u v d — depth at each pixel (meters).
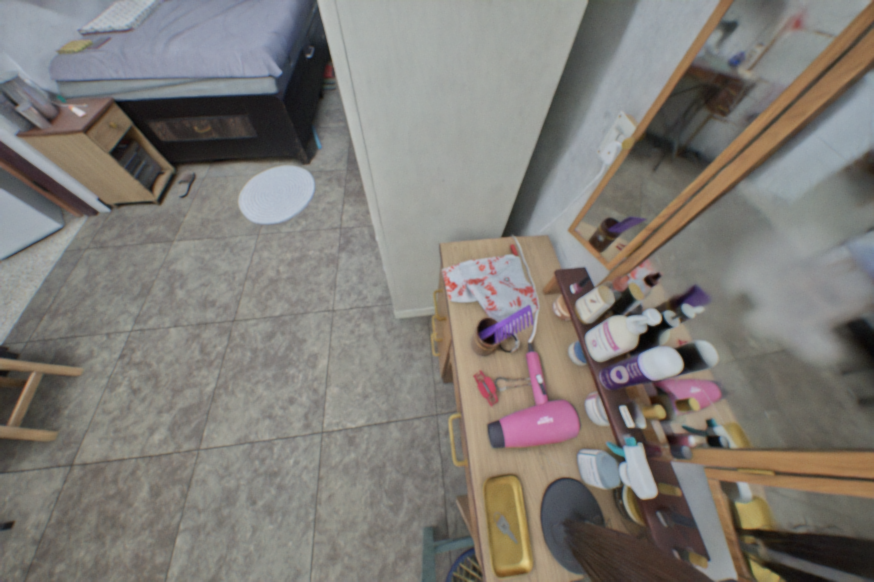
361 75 0.477
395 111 0.540
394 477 1.116
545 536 0.480
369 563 0.977
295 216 1.800
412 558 0.991
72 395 1.177
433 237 0.910
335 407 1.236
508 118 0.587
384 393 1.280
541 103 0.568
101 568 0.908
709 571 0.421
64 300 1.401
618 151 0.507
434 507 1.074
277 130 1.813
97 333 1.327
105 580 0.893
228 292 1.491
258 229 1.726
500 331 0.596
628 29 0.508
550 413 0.528
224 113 1.670
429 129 0.583
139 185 1.628
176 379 1.247
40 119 1.264
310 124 2.153
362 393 1.274
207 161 2.029
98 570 0.904
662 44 0.443
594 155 0.640
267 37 1.624
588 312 0.566
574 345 0.649
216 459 1.103
